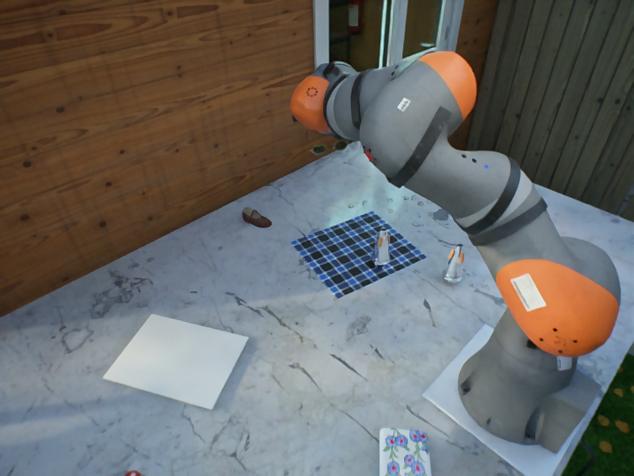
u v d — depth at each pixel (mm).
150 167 1464
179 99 1425
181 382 1028
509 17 2568
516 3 2496
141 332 1145
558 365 821
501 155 700
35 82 1119
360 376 1051
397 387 1027
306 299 1249
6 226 1228
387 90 661
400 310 1213
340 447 919
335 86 844
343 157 1898
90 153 1301
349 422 961
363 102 790
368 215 1560
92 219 1402
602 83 2366
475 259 1375
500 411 899
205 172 1635
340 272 1332
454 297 1249
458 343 1124
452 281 1270
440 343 1125
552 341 686
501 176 669
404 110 640
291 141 1885
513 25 2563
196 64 1410
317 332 1156
